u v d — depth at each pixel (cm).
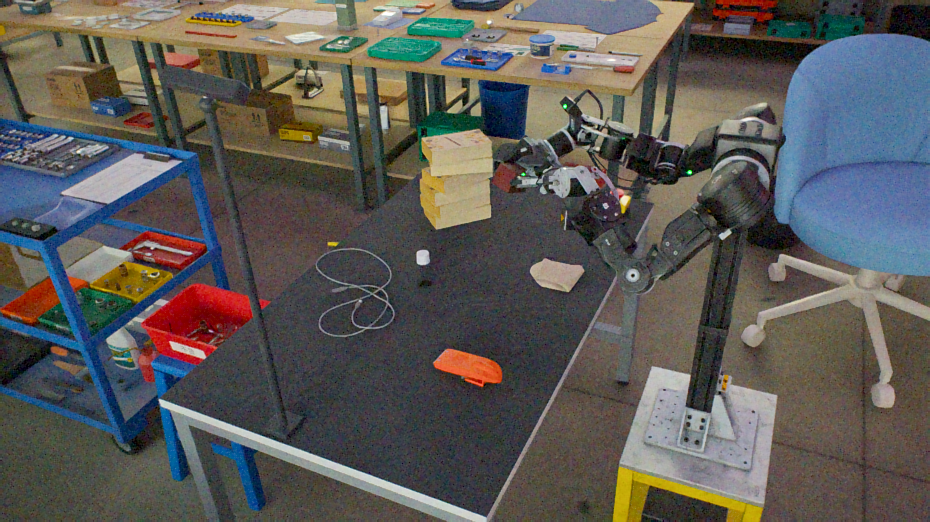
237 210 123.1
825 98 249.9
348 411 153.8
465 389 158.3
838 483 221.9
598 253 140.7
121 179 222.6
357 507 220.4
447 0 412.8
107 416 232.2
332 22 381.3
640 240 227.9
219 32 372.3
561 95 507.4
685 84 517.5
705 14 587.5
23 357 258.1
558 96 505.9
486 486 136.1
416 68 317.3
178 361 208.3
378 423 150.6
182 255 248.5
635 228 213.0
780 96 491.9
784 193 249.0
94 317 220.2
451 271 197.2
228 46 352.9
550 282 190.5
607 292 187.2
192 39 363.1
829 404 249.8
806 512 213.5
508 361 165.5
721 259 150.4
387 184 365.1
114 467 236.8
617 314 296.1
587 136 171.8
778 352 273.3
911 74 252.5
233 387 161.3
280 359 168.8
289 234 359.0
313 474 231.6
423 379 161.4
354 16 366.8
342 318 181.2
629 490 173.9
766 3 547.8
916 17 492.4
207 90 108.9
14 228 194.2
